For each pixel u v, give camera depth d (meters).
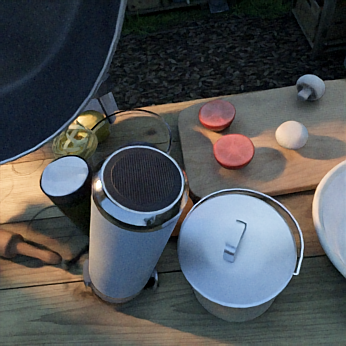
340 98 0.563
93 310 0.426
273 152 0.515
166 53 2.138
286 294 0.405
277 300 0.402
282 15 2.212
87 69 0.143
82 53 0.148
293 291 0.406
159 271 0.445
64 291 0.447
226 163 0.477
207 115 0.543
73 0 0.151
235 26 2.212
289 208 0.473
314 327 0.380
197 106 0.600
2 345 0.416
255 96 0.595
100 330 0.410
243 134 0.546
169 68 2.040
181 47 2.154
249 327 0.389
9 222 0.527
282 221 0.340
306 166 0.491
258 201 0.358
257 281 0.306
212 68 1.980
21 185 0.568
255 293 0.301
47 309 0.435
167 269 0.445
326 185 0.396
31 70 0.175
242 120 0.564
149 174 0.252
